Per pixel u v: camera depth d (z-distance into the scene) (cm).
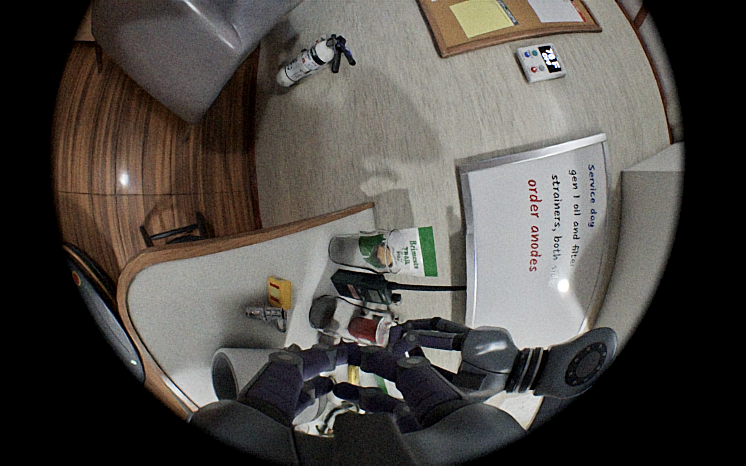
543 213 32.4
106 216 22.7
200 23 21.0
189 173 65.3
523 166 36.0
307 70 66.1
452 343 13.5
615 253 16.8
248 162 95.6
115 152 31.4
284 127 80.4
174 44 22.1
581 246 24.8
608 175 21.7
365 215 52.7
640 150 13.8
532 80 34.0
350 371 29.3
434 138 48.8
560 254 28.2
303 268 31.3
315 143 69.9
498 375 7.3
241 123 94.7
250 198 92.6
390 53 55.9
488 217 39.7
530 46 33.1
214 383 7.0
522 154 35.8
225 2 42.6
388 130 55.5
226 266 19.8
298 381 5.0
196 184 67.7
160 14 15.1
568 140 30.4
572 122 29.6
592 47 22.4
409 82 52.6
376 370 7.8
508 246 36.3
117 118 32.0
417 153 51.0
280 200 80.2
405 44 53.4
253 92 98.3
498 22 37.5
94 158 19.9
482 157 42.4
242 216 86.0
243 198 88.9
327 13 72.2
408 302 49.2
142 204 41.6
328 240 38.6
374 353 9.3
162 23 16.9
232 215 81.2
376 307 47.5
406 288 29.0
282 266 27.7
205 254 17.2
